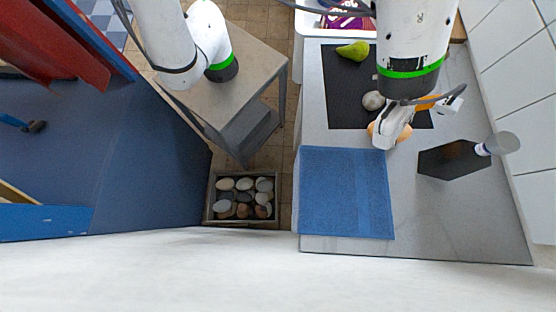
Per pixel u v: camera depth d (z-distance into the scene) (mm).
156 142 783
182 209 1021
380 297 204
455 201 483
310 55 621
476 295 227
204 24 602
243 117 1237
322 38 642
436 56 306
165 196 863
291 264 330
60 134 604
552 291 260
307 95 576
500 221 468
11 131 607
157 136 787
